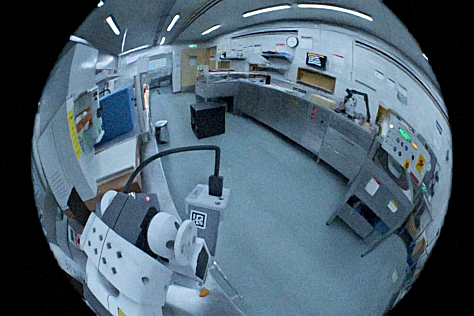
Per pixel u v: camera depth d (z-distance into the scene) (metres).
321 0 0.574
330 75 1.921
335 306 0.440
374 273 0.540
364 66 1.248
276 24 2.202
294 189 1.657
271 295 0.711
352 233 1.098
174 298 0.173
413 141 0.345
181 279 0.085
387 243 0.784
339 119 1.542
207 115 2.257
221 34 3.961
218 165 0.127
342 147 1.621
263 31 2.602
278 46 2.524
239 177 1.774
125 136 0.622
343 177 1.862
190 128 2.771
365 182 0.823
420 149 0.276
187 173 1.759
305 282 0.774
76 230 0.155
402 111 0.902
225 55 4.154
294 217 1.343
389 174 0.659
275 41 2.514
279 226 1.262
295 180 1.782
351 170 1.567
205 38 4.649
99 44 0.722
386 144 0.601
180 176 1.705
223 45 4.125
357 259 0.815
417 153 0.315
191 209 0.118
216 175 0.127
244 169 1.897
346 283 0.629
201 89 2.903
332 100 1.763
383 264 0.559
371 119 1.558
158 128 2.076
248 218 1.328
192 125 2.651
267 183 1.720
